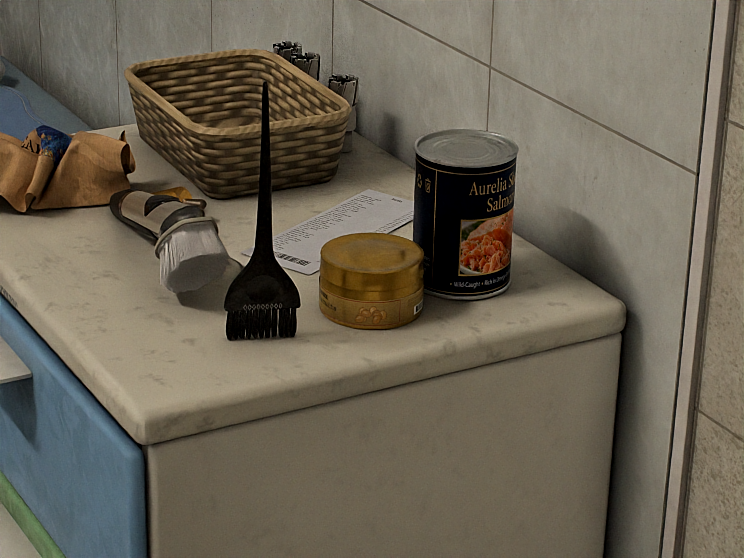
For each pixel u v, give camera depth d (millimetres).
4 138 1816
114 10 2527
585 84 1607
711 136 1473
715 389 1538
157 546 1447
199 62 1933
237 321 1495
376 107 1938
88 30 2627
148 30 2435
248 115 1966
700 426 1565
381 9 1892
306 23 2041
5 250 1656
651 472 1625
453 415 1544
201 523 1459
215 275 1560
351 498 1523
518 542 1633
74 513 1550
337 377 1465
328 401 1472
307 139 1776
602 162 1606
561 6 1617
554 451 1615
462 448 1562
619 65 1559
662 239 1551
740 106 1447
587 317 1570
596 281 1646
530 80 1680
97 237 1687
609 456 1649
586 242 1649
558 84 1642
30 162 1742
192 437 1427
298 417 1467
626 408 1641
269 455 1467
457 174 1537
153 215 1580
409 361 1494
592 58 1591
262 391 1436
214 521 1464
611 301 1588
